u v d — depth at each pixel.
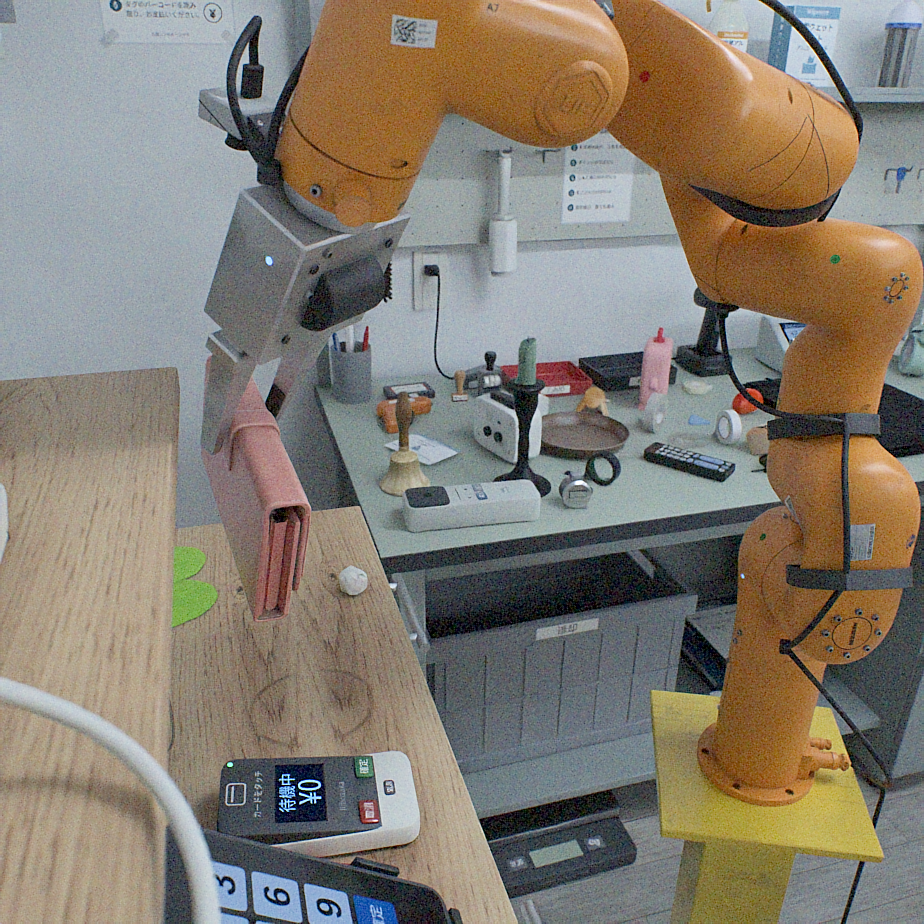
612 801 1.744
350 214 0.426
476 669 1.540
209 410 0.556
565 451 1.443
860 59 1.844
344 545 0.991
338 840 0.592
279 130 0.478
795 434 0.740
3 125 1.452
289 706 0.742
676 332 1.999
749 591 0.846
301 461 1.866
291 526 0.529
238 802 0.601
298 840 0.588
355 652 0.811
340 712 0.735
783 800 0.885
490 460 1.452
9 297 1.419
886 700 1.766
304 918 0.425
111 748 0.230
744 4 1.724
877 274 0.621
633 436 1.552
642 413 1.656
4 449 0.438
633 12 0.512
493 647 1.525
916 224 2.064
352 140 0.412
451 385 1.791
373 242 0.494
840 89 0.565
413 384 1.749
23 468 0.417
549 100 0.413
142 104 1.498
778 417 0.767
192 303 1.663
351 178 0.426
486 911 0.562
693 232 0.696
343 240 0.464
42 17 1.404
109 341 1.648
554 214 1.761
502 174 1.646
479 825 0.627
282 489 0.523
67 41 1.428
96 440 0.449
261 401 0.606
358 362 1.648
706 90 0.507
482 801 1.578
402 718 0.729
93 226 1.557
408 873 0.589
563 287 1.870
